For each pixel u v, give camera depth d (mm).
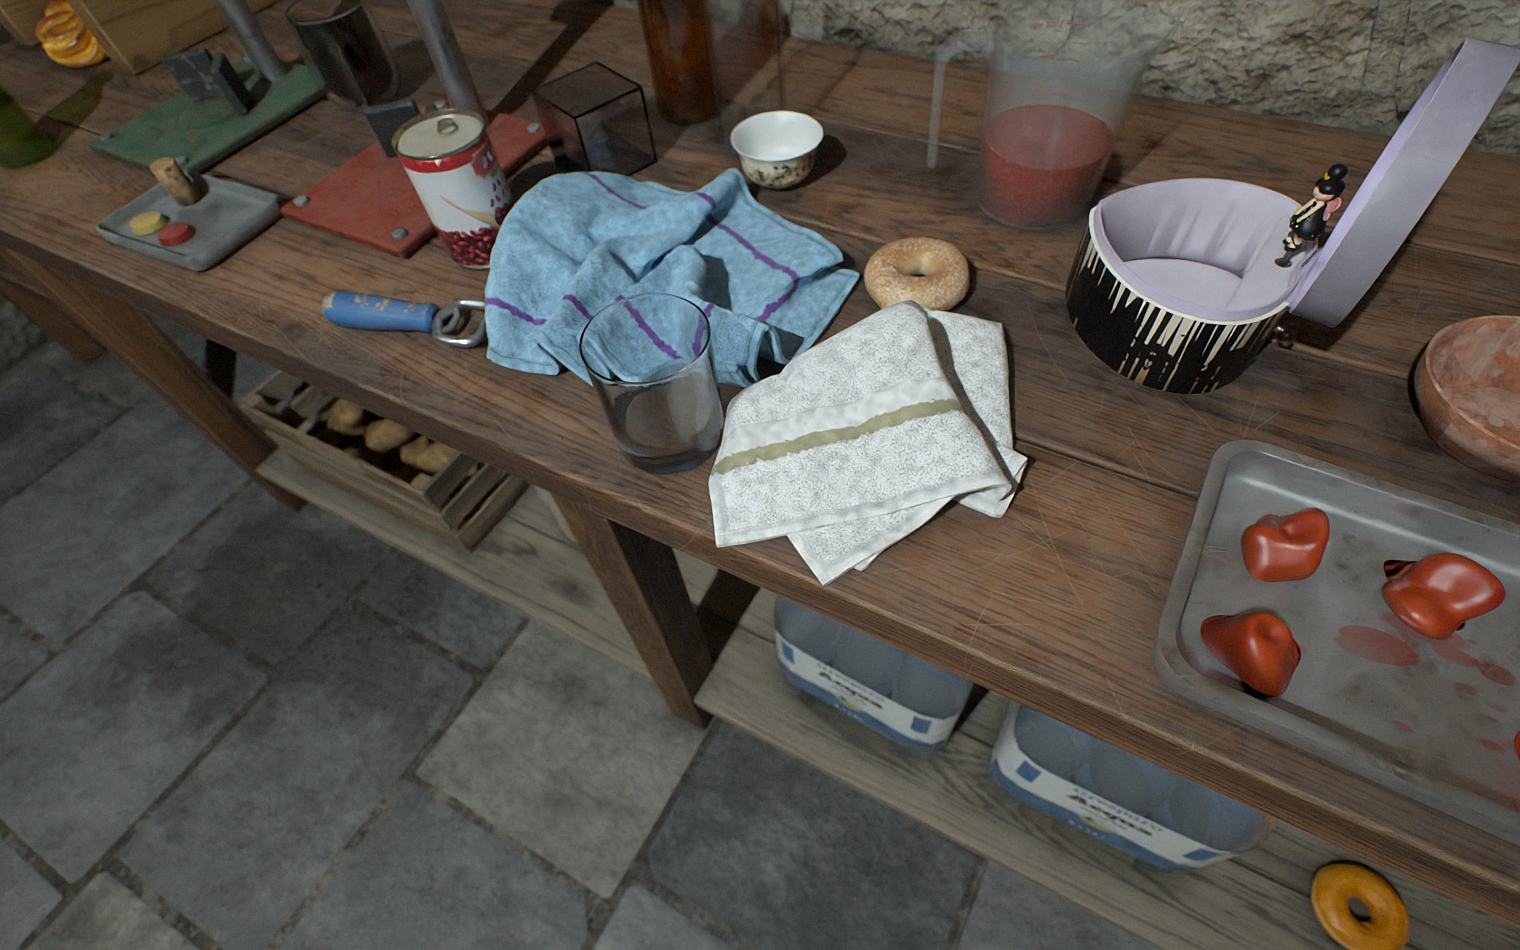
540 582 1277
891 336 484
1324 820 372
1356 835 368
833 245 603
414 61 917
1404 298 558
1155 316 483
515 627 1399
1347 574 427
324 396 1445
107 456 1736
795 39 878
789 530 463
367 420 1424
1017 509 473
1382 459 475
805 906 1095
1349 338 538
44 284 1088
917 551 460
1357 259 389
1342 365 524
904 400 464
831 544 457
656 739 1255
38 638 1460
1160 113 729
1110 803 830
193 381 1313
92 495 1669
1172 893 942
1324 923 896
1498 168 641
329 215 705
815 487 469
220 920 1139
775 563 462
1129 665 408
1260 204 537
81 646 1441
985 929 1062
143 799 1257
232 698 1354
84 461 1732
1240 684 394
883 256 588
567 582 1273
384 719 1310
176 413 1805
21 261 1051
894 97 783
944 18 795
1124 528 459
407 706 1322
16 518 1644
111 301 1162
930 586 445
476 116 602
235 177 785
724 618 1215
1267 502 458
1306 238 466
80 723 1347
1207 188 545
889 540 455
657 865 1142
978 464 442
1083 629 422
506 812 1203
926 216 659
